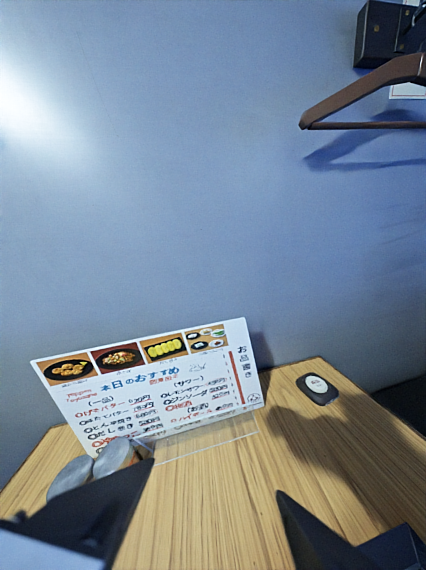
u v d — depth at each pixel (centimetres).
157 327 33.8
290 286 37.1
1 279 25.2
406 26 22.6
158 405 28.8
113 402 27.1
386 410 30.4
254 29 21.3
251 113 24.3
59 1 17.5
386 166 31.7
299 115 25.7
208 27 20.4
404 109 28.6
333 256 36.6
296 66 23.5
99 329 31.3
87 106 20.6
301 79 24.1
